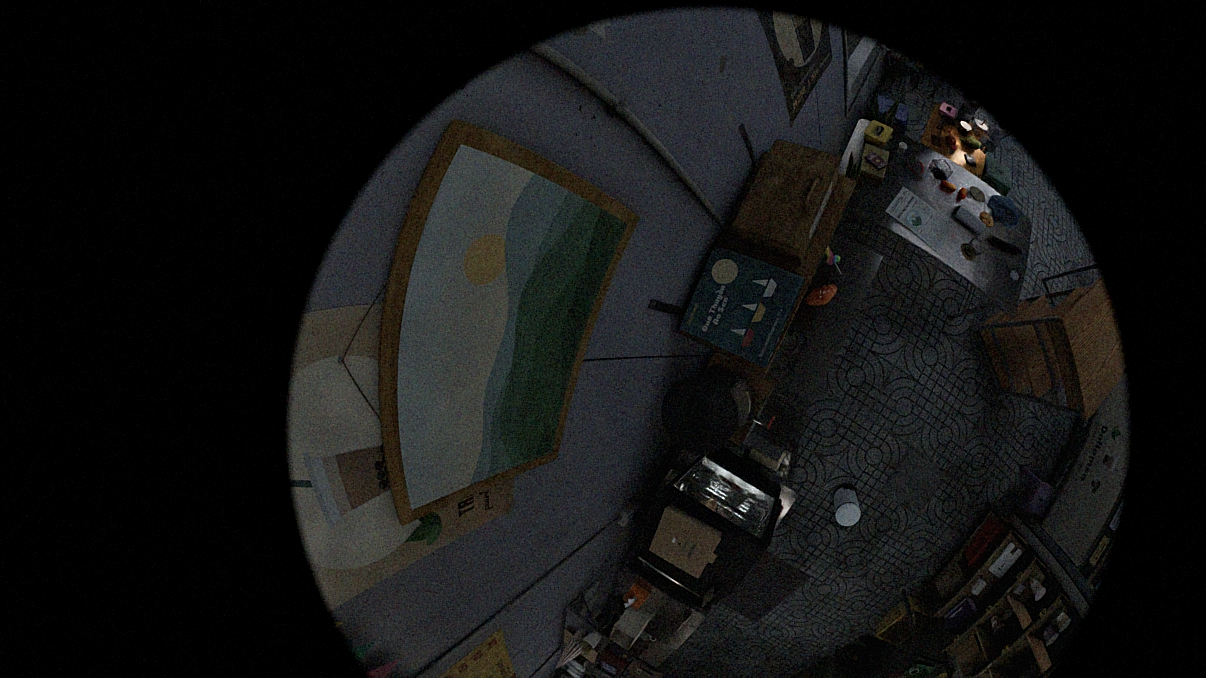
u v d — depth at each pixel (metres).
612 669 1.831
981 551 1.421
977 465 1.579
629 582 1.049
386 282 0.140
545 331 0.393
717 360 1.130
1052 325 0.619
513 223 0.239
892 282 1.555
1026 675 0.483
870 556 2.015
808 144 0.800
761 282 0.675
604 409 0.706
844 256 0.986
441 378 0.259
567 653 0.956
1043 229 0.830
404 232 0.125
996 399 1.434
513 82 0.096
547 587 0.855
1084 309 0.421
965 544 1.621
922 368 1.618
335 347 0.108
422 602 0.316
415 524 0.288
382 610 0.211
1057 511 1.046
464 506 0.391
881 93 0.992
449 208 0.155
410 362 0.207
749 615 2.538
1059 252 0.809
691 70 0.238
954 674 1.083
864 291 0.997
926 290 1.479
